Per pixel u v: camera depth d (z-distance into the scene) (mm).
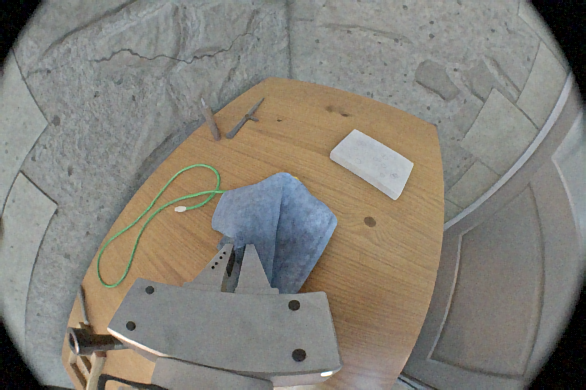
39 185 103
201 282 110
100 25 90
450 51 305
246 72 520
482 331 247
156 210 293
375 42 459
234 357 52
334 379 143
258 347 58
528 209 250
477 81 305
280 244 223
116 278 219
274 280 217
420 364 439
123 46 165
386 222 263
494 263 383
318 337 62
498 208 470
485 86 291
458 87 384
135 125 289
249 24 400
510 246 315
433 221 254
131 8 118
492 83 257
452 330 421
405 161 304
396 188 272
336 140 370
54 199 144
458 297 523
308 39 576
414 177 308
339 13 423
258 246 179
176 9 201
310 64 679
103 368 97
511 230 337
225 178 329
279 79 567
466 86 356
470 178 602
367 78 604
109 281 214
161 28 209
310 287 221
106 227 288
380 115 424
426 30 305
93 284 203
